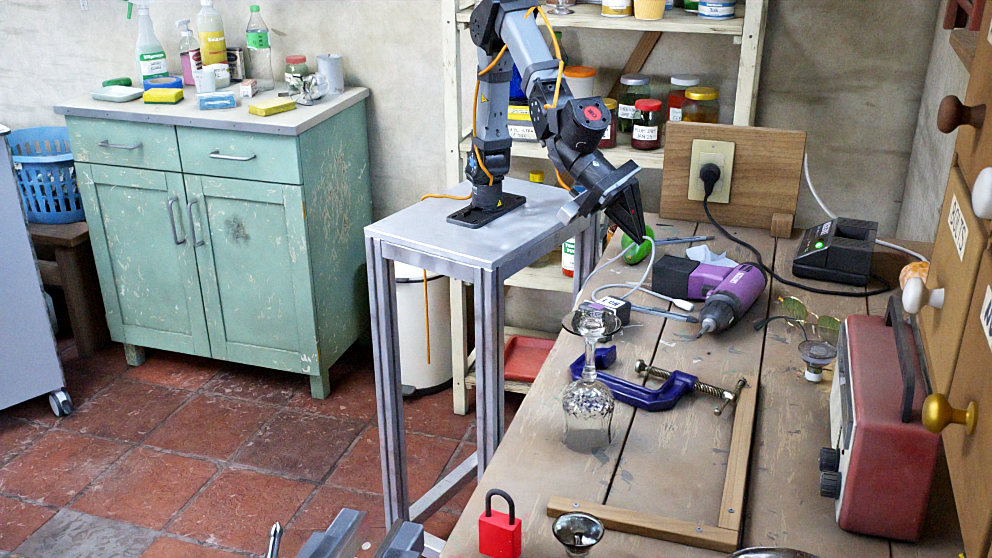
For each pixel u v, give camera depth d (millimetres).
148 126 2567
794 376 1244
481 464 1825
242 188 2554
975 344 592
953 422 573
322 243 2655
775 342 1330
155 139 2578
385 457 1995
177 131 2543
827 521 976
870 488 924
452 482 2229
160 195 2664
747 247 1648
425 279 2028
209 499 2394
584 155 1429
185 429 2685
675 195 1753
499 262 1642
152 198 2678
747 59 2075
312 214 2576
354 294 2905
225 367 3012
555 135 1451
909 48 2289
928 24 2254
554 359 1291
